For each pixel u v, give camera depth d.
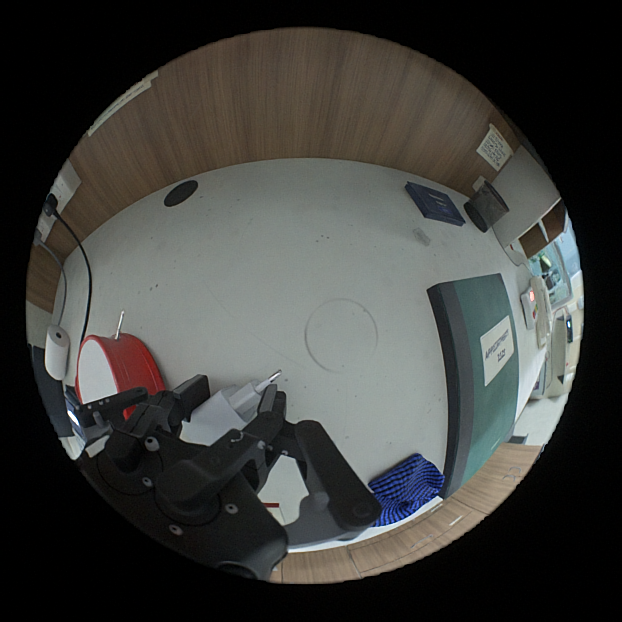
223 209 0.177
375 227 0.184
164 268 0.151
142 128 0.068
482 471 0.338
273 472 0.107
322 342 0.144
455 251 0.192
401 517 0.065
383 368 0.141
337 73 0.070
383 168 0.234
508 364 0.130
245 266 0.158
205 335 0.138
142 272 0.148
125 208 0.179
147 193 0.185
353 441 0.121
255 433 0.060
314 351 0.142
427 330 0.154
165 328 0.135
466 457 0.092
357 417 0.128
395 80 0.061
